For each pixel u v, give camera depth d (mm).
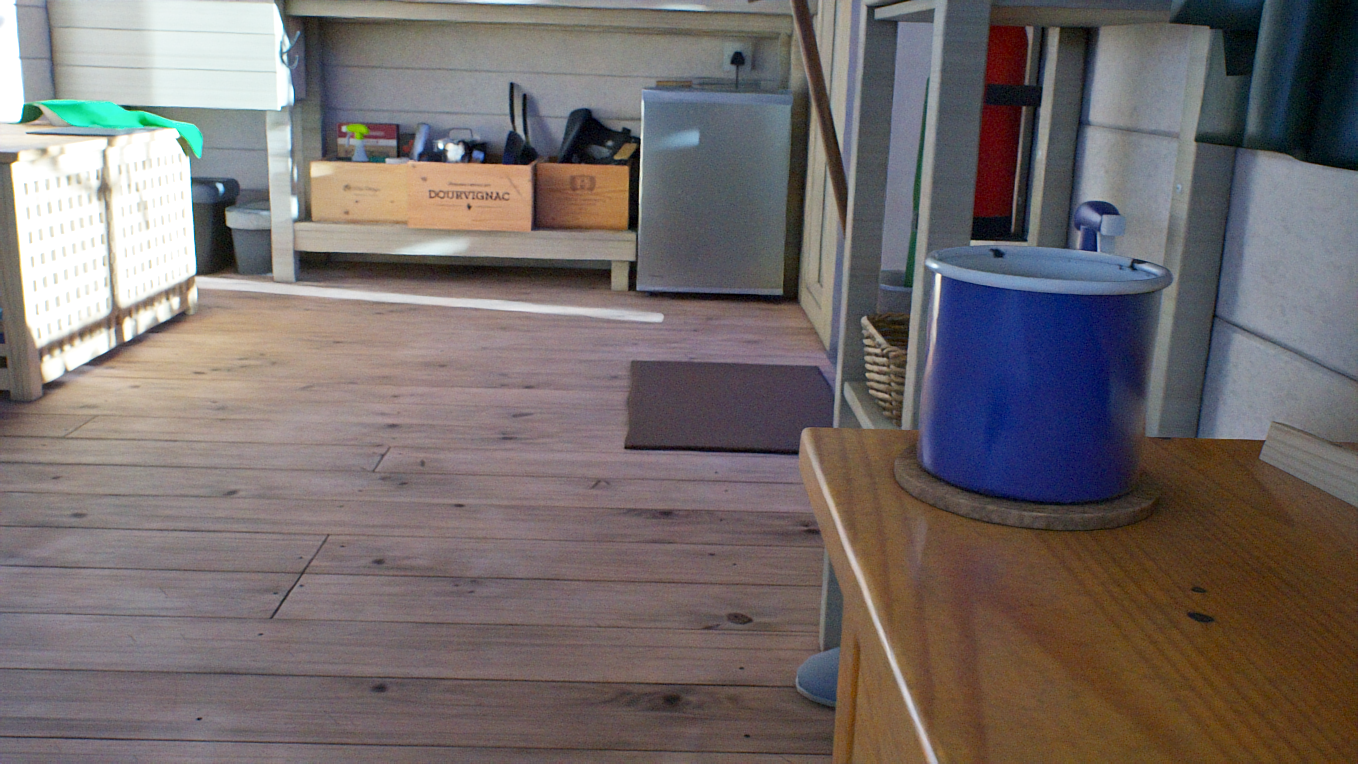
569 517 2022
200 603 1664
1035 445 427
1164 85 1193
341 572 1779
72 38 3681
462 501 2078
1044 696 313
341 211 3987
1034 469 429
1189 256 1056
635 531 1972
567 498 2110
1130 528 431
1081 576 388
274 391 2704
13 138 2753
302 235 3931
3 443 2294
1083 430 426
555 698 1450
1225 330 1051
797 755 1347
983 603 366
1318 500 467
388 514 2007
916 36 3015
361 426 2472
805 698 1470
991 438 433
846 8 3116
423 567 1805
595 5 3654
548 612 1674
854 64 3077
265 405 2594
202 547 1850
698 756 1339
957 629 348
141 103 3729
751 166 3774
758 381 2909
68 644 1537
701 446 2390
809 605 1724
